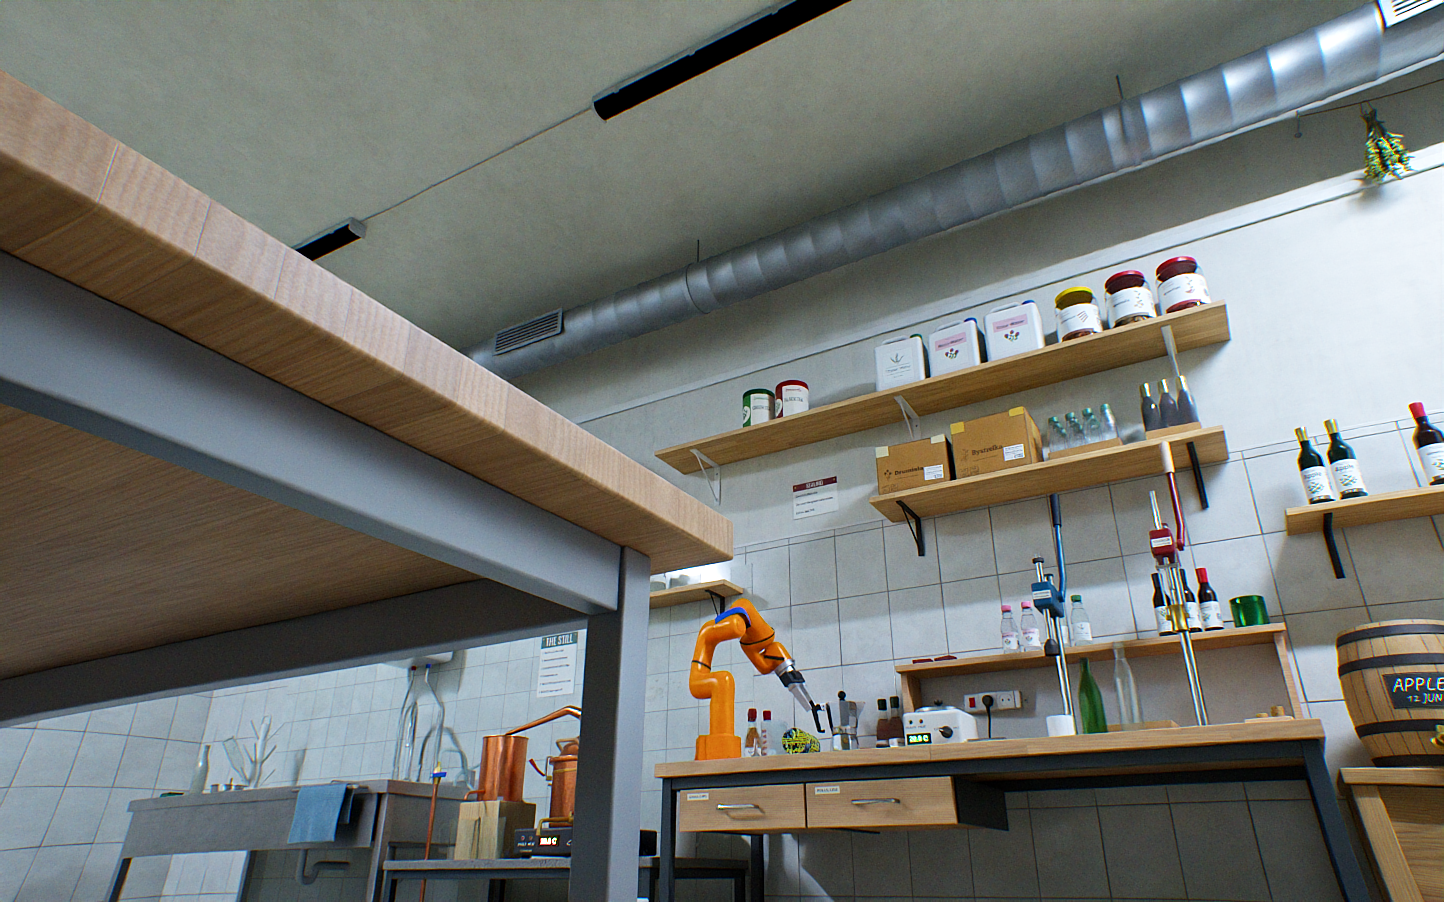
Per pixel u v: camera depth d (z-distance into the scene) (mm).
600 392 4527
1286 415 2880
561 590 717
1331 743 2523
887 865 3002
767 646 3130
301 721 4768
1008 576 3142
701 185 3801
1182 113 3018
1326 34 2843
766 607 3587
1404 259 2877
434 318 4701
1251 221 3148
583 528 757
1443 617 2507
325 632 973
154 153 3646
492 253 4214
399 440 605
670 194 3851
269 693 4996
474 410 577
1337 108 3060
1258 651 2652
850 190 3833
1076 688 2866
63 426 588
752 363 4085
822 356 3897
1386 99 3090
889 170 3728
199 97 3385
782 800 2589
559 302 4566
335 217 3990
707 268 3863
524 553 686
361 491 568
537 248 4179
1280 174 3171
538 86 3335
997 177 3292
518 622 835
